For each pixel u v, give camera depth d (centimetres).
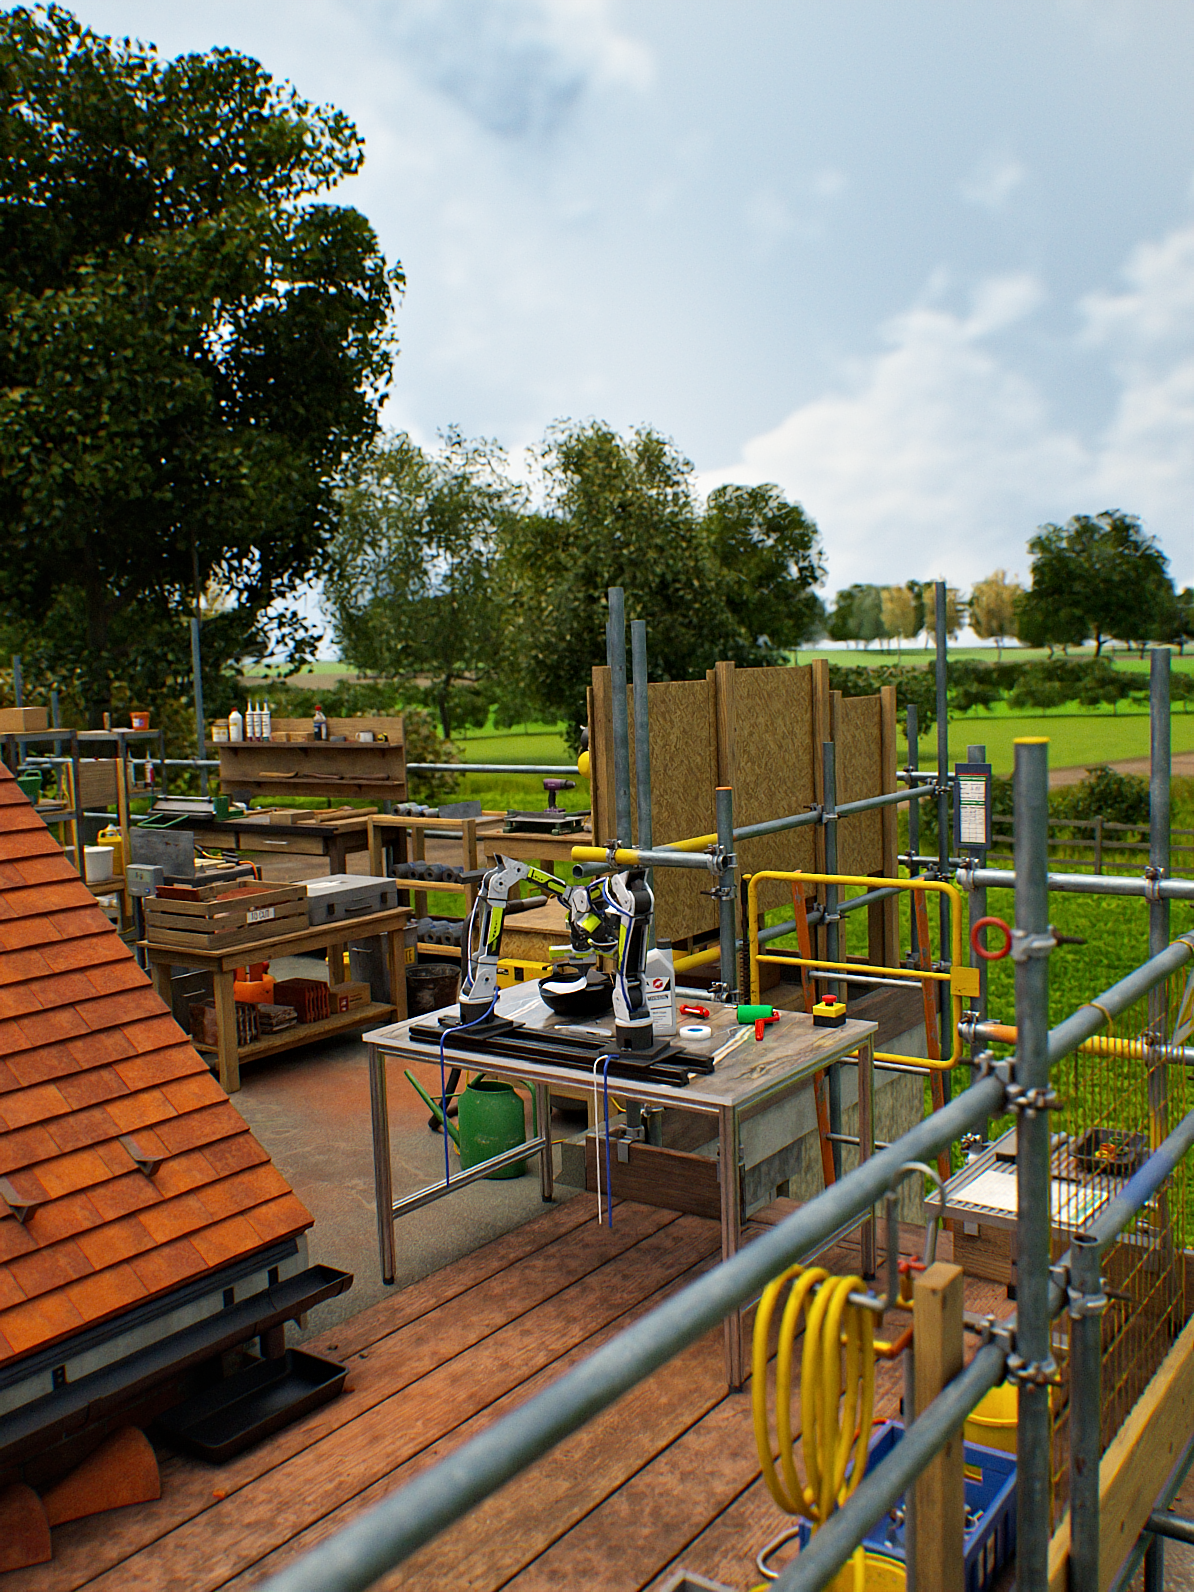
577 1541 286.2
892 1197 178.2
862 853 688.8
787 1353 181.3
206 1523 296.1
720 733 573.7
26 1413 294.2
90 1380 306.9
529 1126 549.0
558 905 574.2
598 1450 319.5
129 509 3531.5
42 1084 343.2
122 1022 369.4
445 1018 403.3
